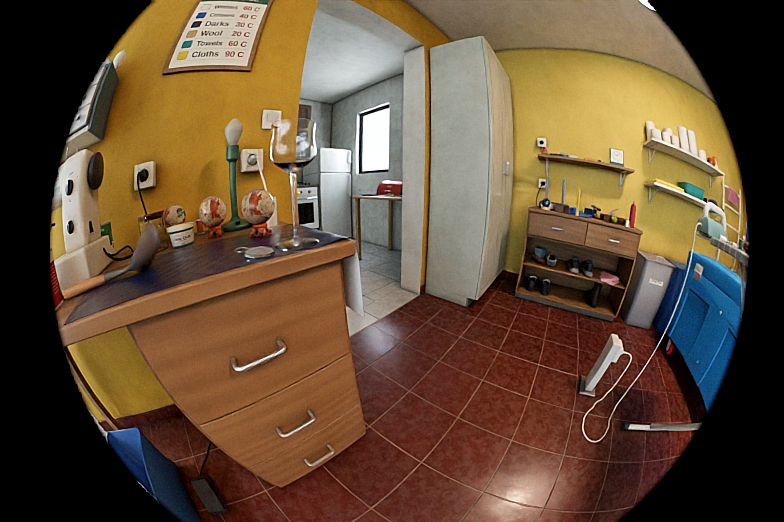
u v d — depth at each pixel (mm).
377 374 938
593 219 1090
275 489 300
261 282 263
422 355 1074
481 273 1424
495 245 1589
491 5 782
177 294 165
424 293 1770
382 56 1797
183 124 380
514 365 936
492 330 1254
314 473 413
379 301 1636
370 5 724
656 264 778
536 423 571
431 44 1225
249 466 232
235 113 524
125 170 237
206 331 209
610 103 929
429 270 1709
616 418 392
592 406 532
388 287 1871
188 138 416
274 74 574
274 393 307
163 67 197
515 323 1302
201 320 203
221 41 326
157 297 140
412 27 1025
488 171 1238
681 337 381
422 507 316
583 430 435
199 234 457
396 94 2376
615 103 891
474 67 1064
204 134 460
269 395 299
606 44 573
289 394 332
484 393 793
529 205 1752
